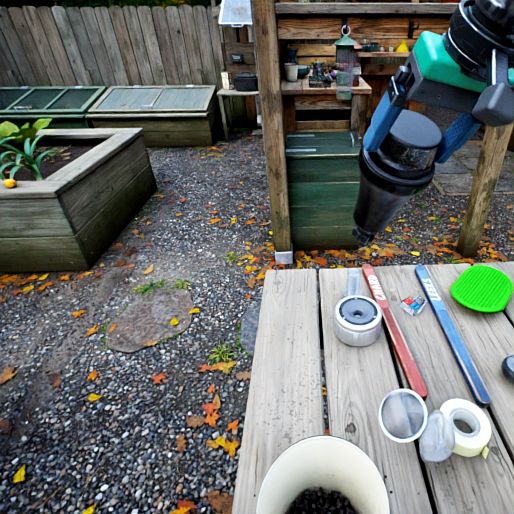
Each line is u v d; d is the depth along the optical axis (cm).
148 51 394.3
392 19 140.6
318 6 134.6
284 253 195.7
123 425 121.4
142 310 168.2
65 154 236.8
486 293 55.2
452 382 44.8
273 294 59.1
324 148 184.9
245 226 236.4
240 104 430.2
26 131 223.6
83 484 106.6
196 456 113.0
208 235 226.3
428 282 59.8
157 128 368.0
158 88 397.4
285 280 62.2
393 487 34.8
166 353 147.9
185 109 359.4
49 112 352.4
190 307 169.9
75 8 369.3
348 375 45.7
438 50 23.8
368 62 336.1
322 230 201.7
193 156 354.4
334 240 206.0
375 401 42.6
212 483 106.7
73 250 187.4
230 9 346.0
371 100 353.4
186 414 124.8
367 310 50.6
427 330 52.3
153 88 397.1
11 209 172.9
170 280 188.1
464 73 24.0
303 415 41.2
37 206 172.9
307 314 55.1
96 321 162.0
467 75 24.0
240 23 335.0
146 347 150.0
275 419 40.8
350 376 45.6
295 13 135.6
